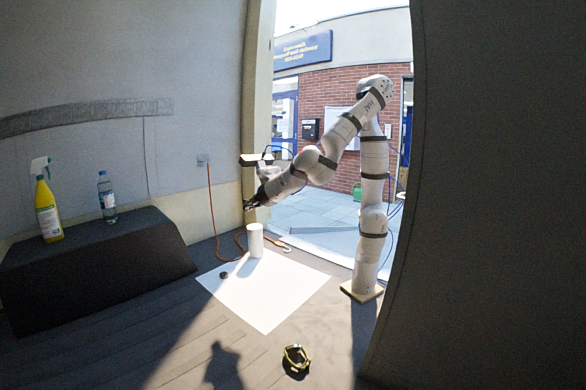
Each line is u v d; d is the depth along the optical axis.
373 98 0.556
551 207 0.169
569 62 0.103
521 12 0.126
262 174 0.631
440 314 0.296
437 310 0.299
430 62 0.240
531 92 0.161
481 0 0.159
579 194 0.135
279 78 4.810
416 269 0.315
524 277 0.201
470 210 0.251
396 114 3.435
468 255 0.259
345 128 0.547
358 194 3.860
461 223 0.261
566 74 0.114
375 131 0.637
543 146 0.167
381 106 0.575
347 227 1.927
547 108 0.151
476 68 0.203
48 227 0.395
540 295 0.181
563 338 0.135
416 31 0.236
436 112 0.255
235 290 0.771
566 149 0.142
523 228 0.201
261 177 0.640
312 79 4.281
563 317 0.144
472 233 0.252
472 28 0.186
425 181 0.286
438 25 0.214
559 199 0.160
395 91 3.341
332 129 0.551
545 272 0.177
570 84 0.114
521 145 0.189
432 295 0.303
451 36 0.209
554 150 0.156
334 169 0.547
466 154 0.242
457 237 0.268
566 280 0.150
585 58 0.079
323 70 4.077
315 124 4.336
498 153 0.213
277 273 0.901
